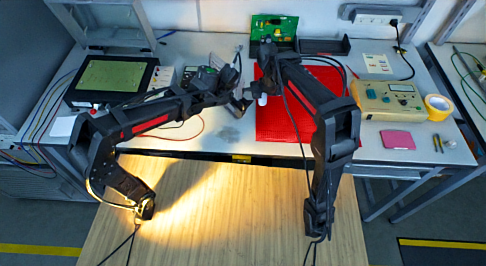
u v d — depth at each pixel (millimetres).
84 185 1577
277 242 809
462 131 1823
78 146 536
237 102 785
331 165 564
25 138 1046
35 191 1637
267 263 776
